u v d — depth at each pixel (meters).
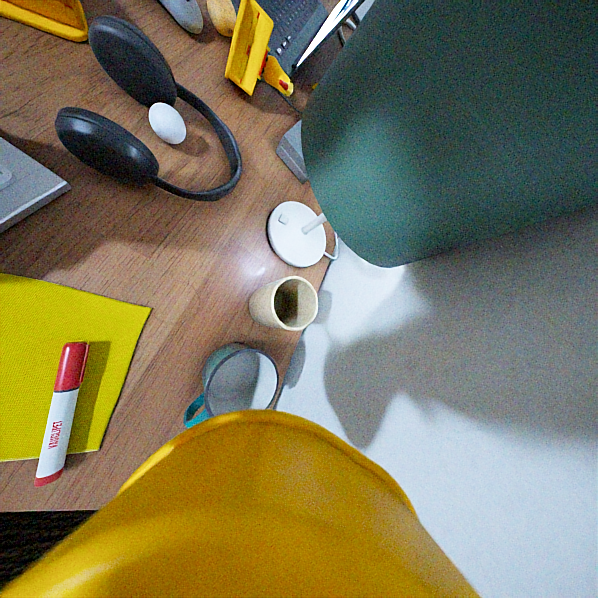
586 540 0.092
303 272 0.381
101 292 0.220
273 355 0.328
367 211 0.144
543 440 0.115
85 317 0.210
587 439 0.104
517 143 0.086
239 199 0.322
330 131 0.136
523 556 0.102
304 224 0.365
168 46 0.285
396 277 0.269
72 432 0.197
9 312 0.183
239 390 0.290
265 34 0.279
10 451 0.175
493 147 0.090
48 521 0.457
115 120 0.242
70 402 0.189
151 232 0.251
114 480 0.211
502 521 0.112
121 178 0.224
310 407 0.275
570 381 0.118
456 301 0.192
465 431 0.142
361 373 0.236
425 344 0.195
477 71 0.080
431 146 0.101
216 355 0.246
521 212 0.113
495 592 0.103
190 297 0.268
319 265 0.406
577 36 0.064
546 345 0.132
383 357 0.224
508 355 0.144
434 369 0.177
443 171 0.106
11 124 0.195
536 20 0.067
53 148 0.210
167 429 0.240
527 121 0.080
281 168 0.376
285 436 0.056
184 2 0.276
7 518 0.432
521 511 0.109
